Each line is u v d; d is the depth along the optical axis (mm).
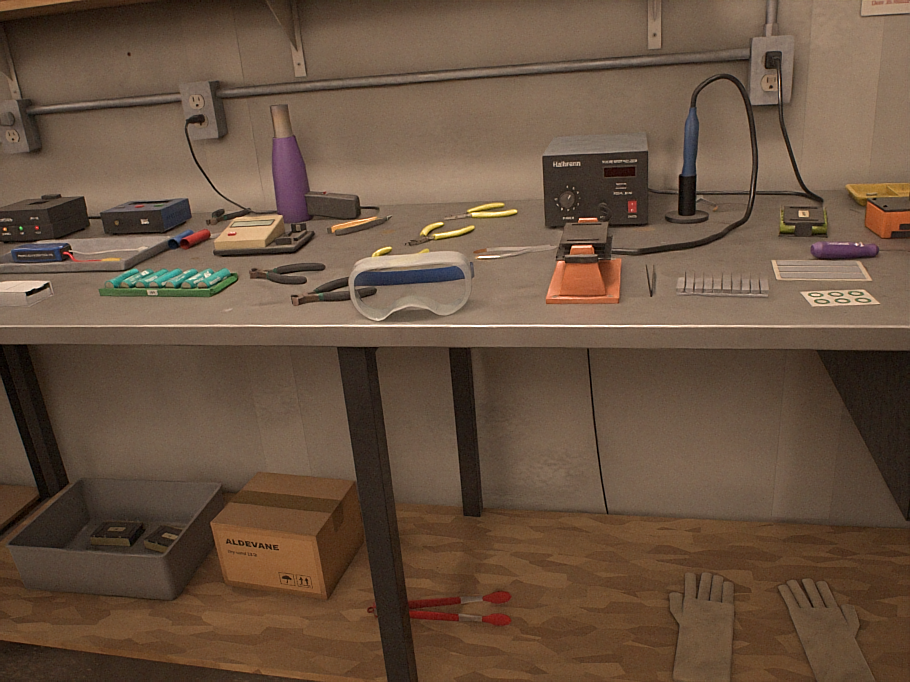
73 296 1193
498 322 931
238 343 1012
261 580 1604
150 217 1544
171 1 1585
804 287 953
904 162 1401
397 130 1586
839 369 1296
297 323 988
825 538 1613
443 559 1663
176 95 1633
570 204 1280
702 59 1389
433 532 1756
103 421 2057
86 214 1665
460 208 1535
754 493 1721
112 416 2043
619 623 1441
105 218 1567
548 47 1462
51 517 1772
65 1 1383
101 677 1663
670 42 1412
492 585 1572
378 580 1166
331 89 1583
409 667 1229
